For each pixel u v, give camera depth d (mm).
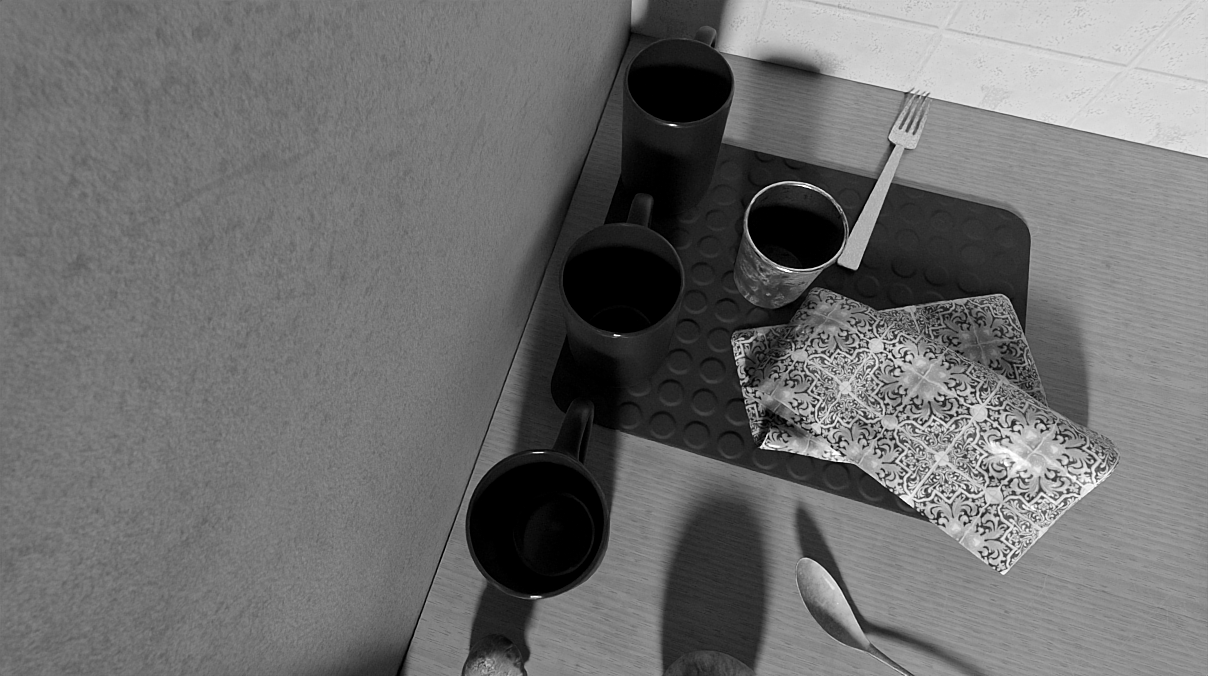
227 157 169
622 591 467
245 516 220
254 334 199
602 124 618
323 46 195
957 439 462
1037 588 464
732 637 455
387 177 253
